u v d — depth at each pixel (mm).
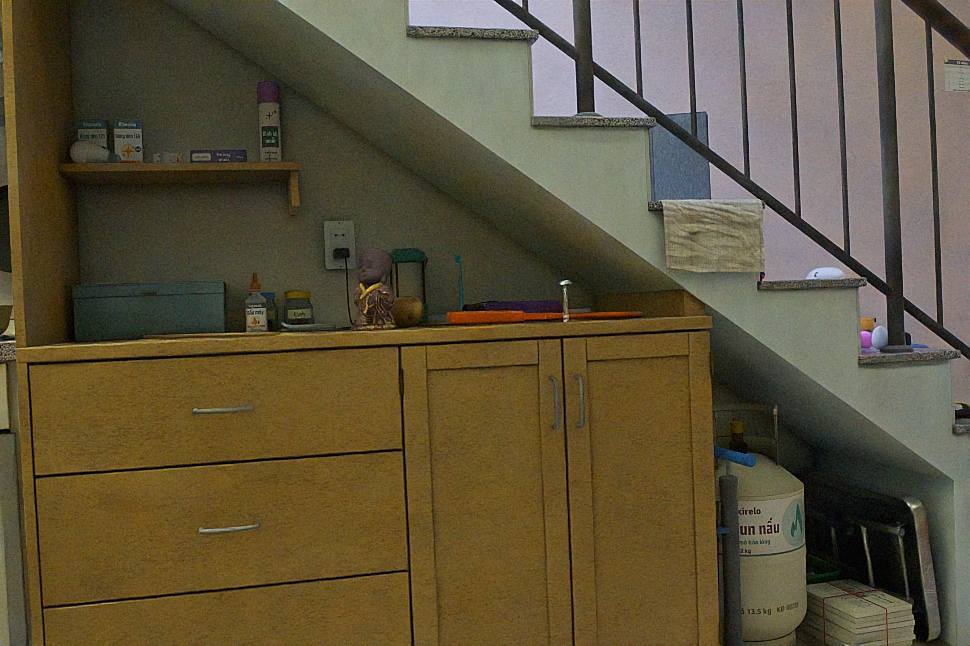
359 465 1826
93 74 2233
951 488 2183
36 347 1678
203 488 1754
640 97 2011
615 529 1963
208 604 1757
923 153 3162
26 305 1691
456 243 2455
